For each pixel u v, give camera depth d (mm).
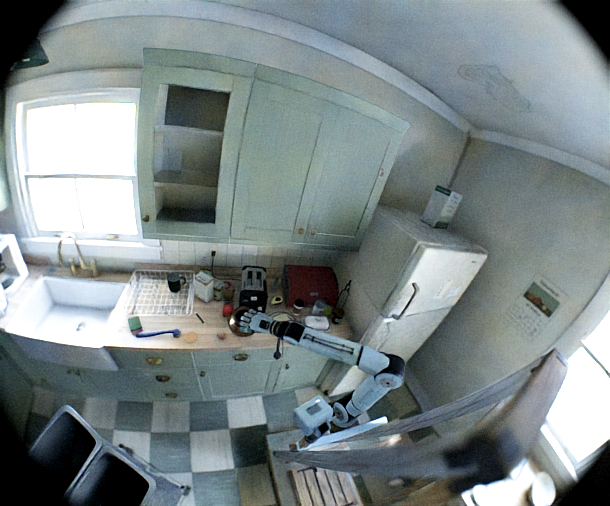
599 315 619
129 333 865
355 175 1065
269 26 762
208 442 1141
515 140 1128
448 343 1663
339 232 1235
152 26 579
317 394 1734
